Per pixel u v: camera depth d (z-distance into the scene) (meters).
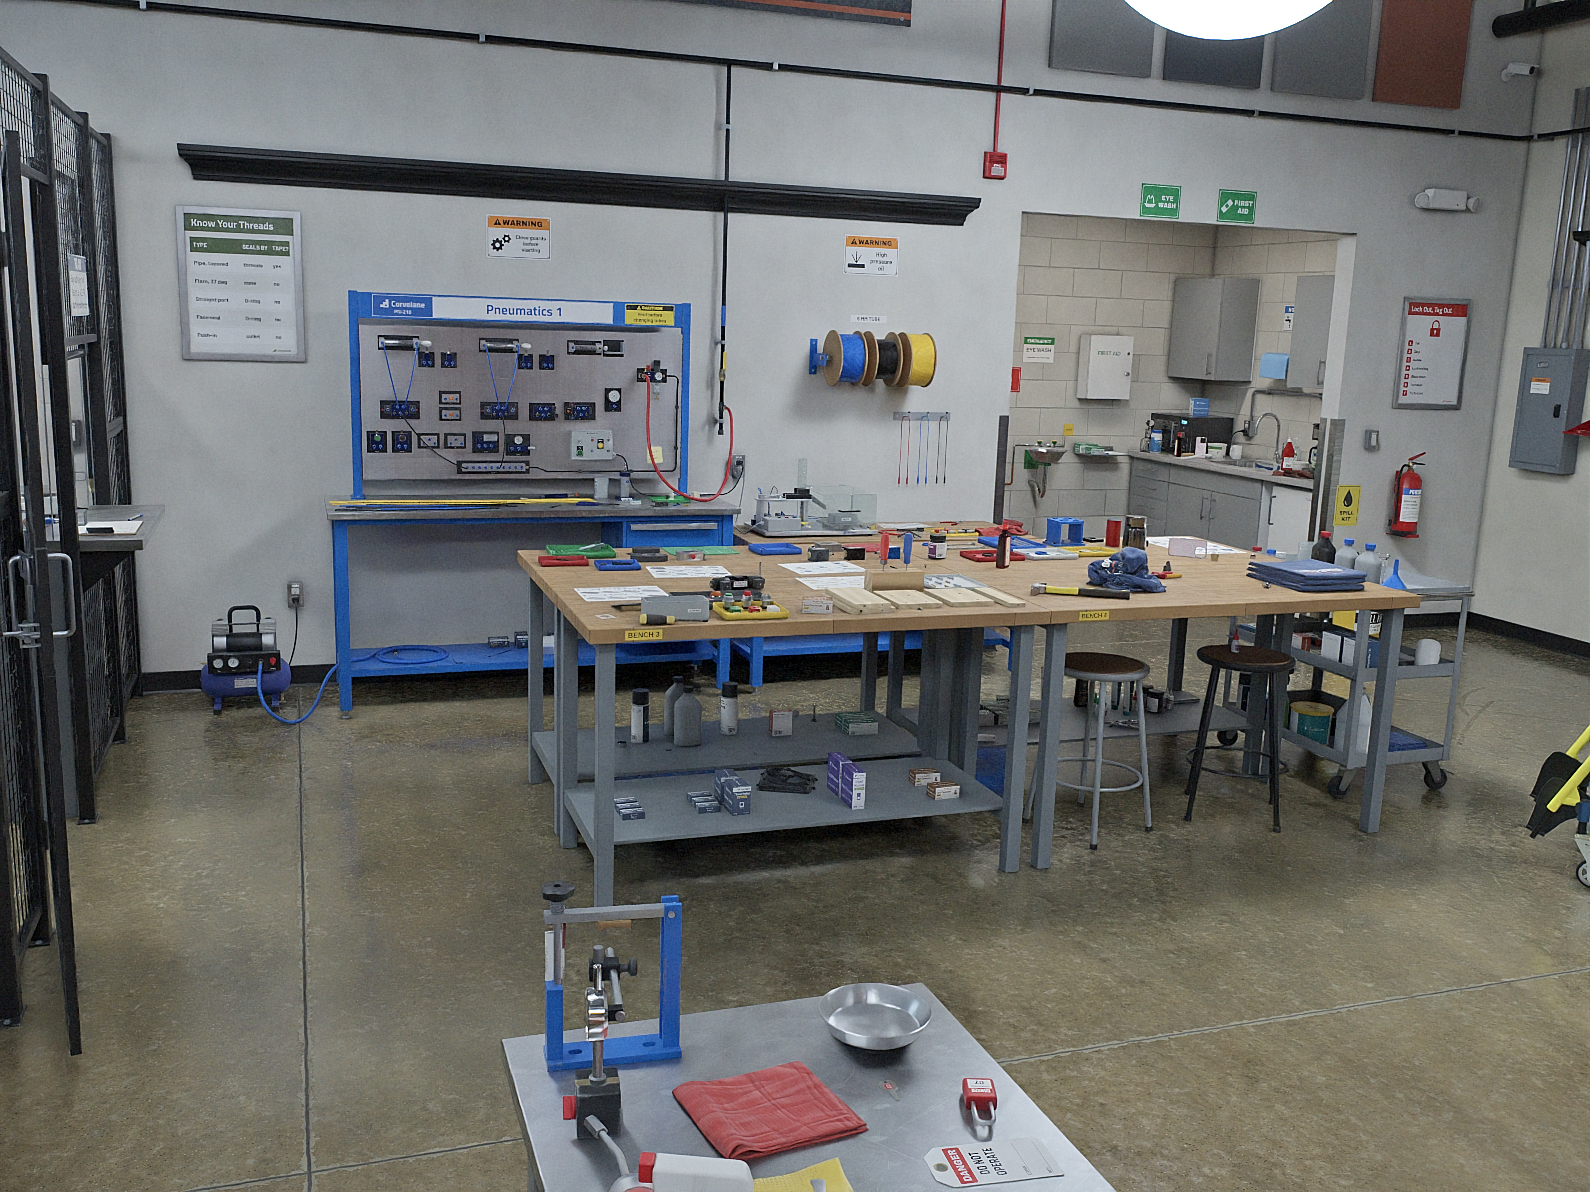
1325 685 7.407
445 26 6.371
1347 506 8.564
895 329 7.373
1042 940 4.199
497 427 6.623
